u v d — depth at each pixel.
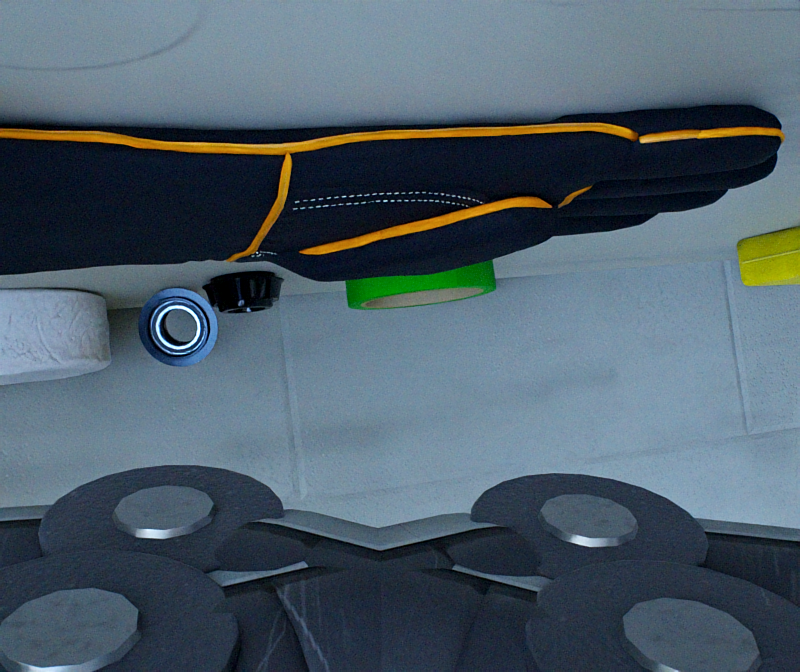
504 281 0.771
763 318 0.843
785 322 0.849
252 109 0.275
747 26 0.255
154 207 0.282
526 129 0.302
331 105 0.279
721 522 0.067
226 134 0.278
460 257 0.350
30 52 0.216
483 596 0.054
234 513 0.063
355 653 0.051
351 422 0.722
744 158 0.327
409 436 0.734
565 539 0.061
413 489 0.732
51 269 0.362
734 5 0.239
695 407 0.813
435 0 0.214
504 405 0.760
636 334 0.802
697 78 0.295
